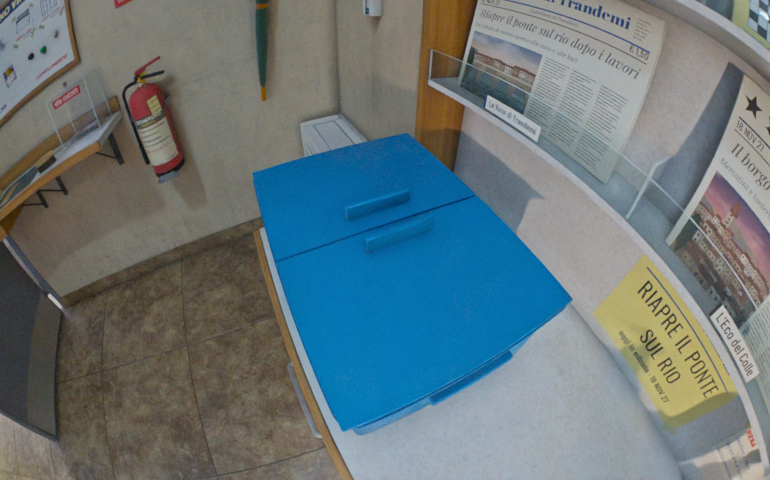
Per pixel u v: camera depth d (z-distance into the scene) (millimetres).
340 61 1186
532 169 487
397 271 346
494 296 322
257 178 467
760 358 94
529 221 537
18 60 330
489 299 319
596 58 253
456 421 363
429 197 434
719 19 61
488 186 619
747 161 113
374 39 857
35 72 446
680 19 133
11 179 594
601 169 299
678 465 215
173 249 1465
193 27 818
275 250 365
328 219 401
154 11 674
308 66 1185
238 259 1552
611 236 368
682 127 205
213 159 1274
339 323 301
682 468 203
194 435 908
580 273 448
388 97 927
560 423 341
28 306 815
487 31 390
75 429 727
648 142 262
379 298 321
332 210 413
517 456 317
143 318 1257
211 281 1447
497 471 305
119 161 996
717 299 169
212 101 1087
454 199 432
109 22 579
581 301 458
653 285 306
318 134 1246
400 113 896
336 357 276
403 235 371
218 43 923
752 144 101
